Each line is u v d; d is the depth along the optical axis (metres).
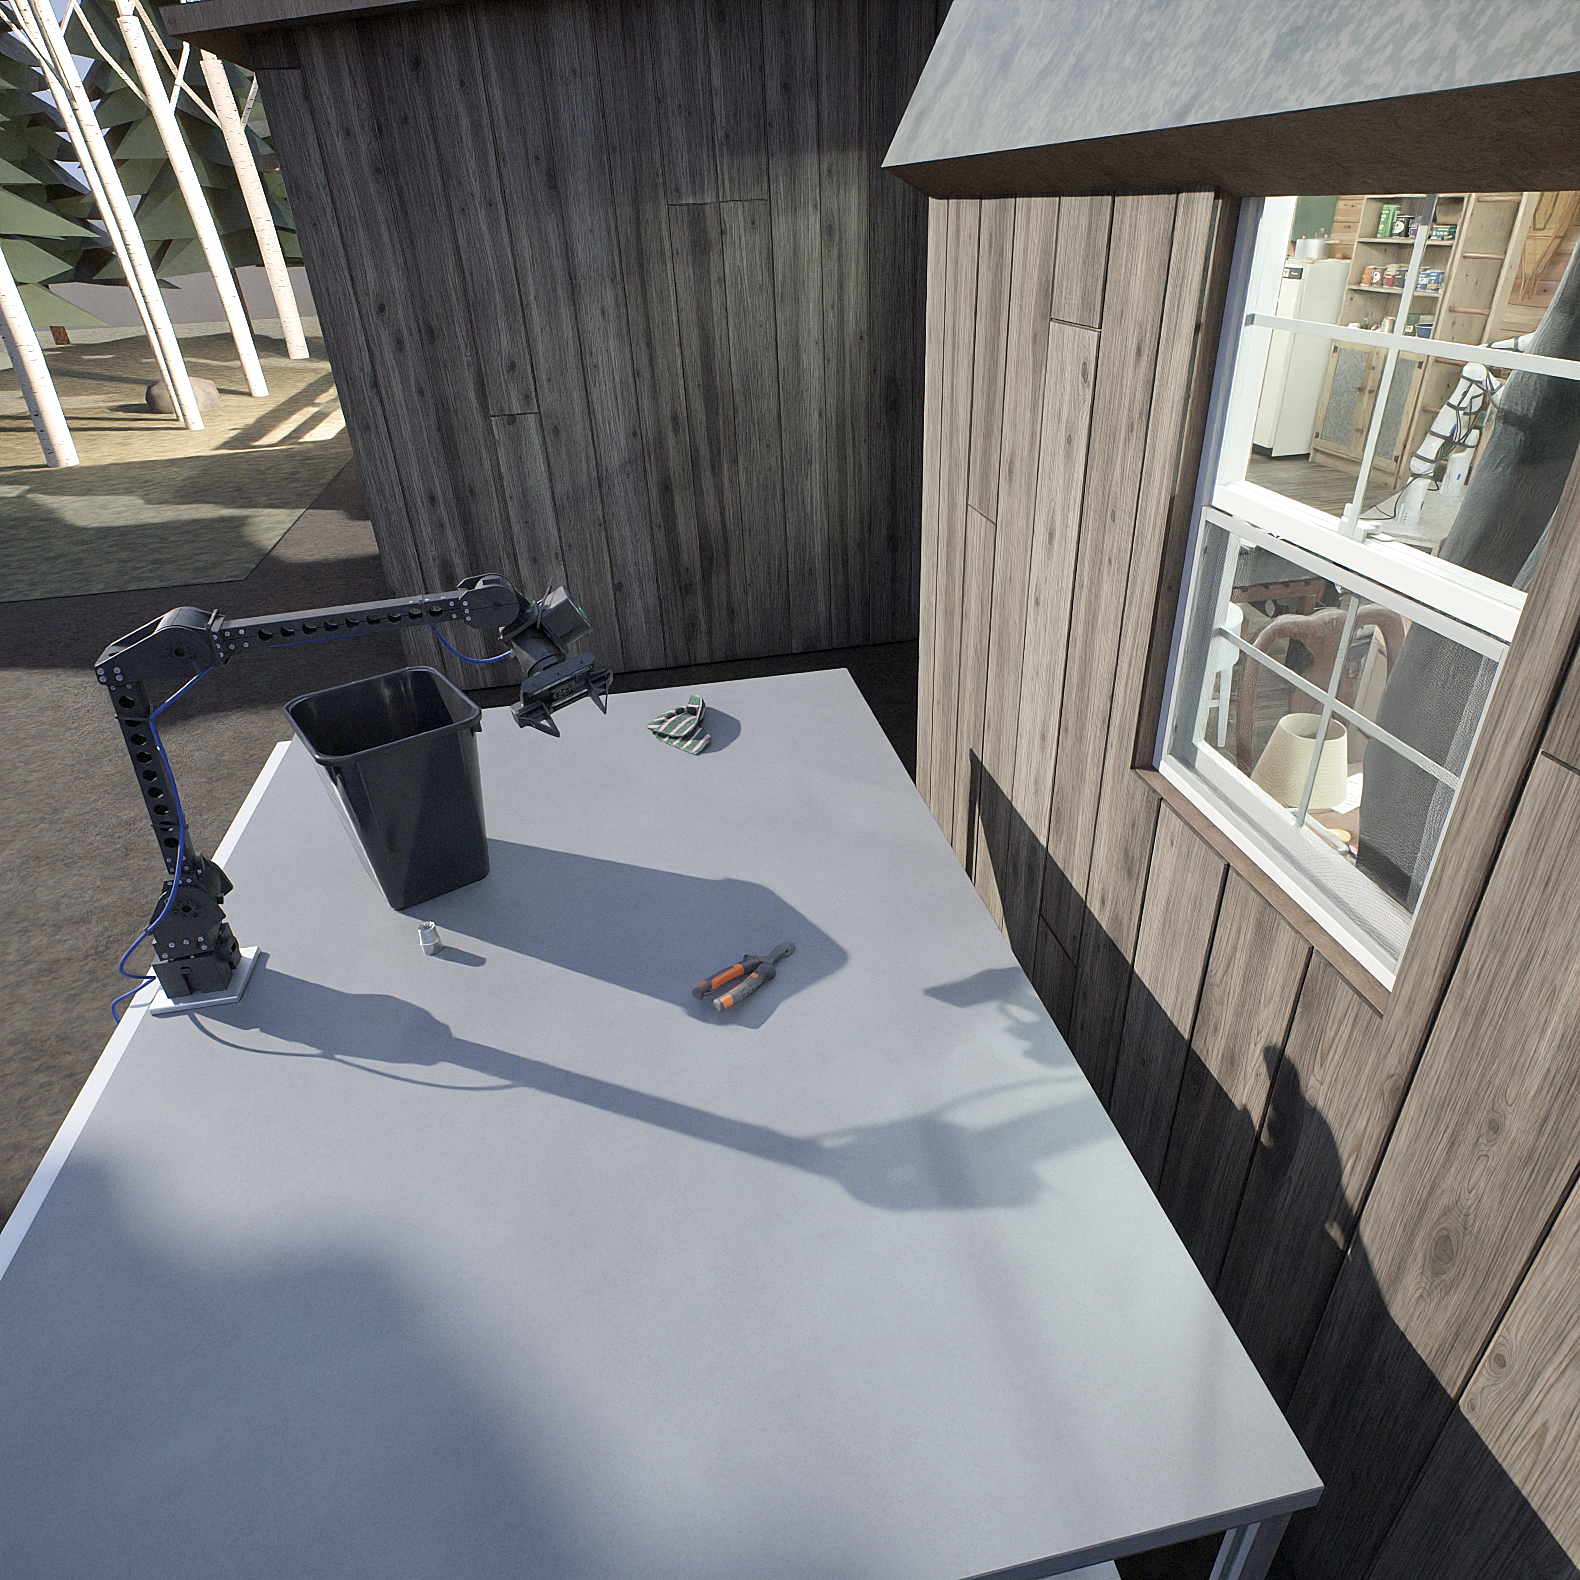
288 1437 0.967
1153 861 1.631
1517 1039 0.970
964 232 2.066
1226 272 1.299
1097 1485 0.906
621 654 4.474
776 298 3.885
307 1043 1.430
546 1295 1.084
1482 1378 1.075
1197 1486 0.903
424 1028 1.448
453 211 3.538
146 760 1.383
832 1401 0.978
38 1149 2.309
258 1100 1.340
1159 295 1.400
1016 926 2.317
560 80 3.417
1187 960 1.566
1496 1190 1.021
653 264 3.746
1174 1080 1.661
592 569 4.261
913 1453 0.935
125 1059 1.415
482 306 3.700
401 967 1.567
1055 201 1.663
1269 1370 1.493
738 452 4.145
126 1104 1.343
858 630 4.651
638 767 2.099
